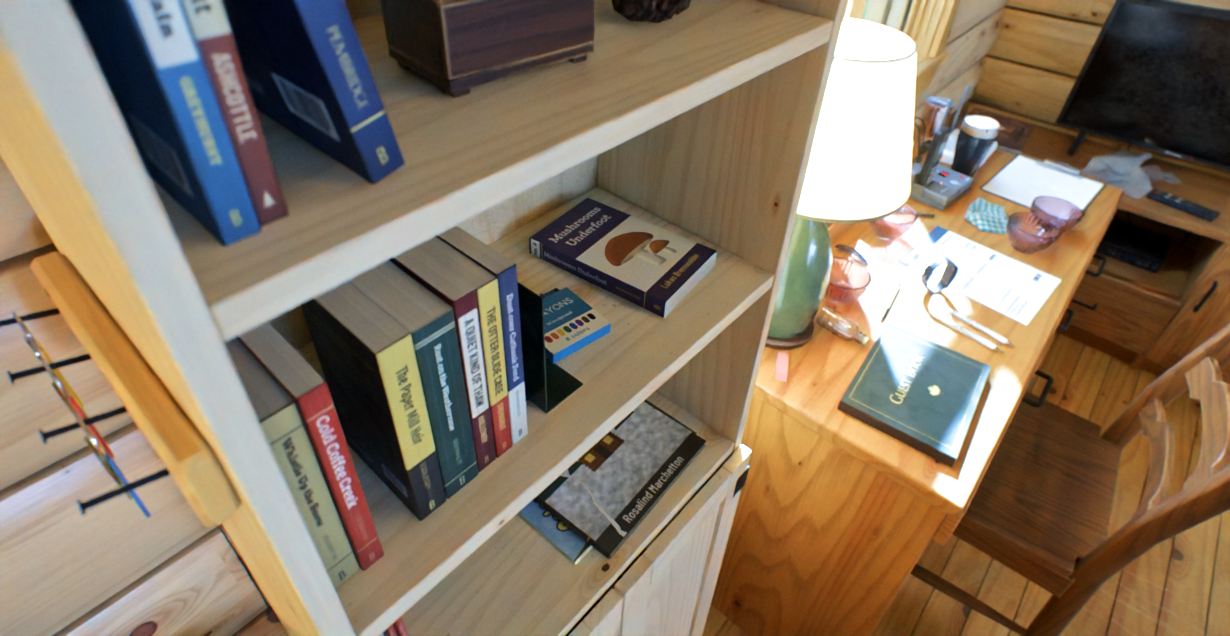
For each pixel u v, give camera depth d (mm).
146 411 326
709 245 808
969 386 1105
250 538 439
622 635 859
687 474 912
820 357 1177
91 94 198
